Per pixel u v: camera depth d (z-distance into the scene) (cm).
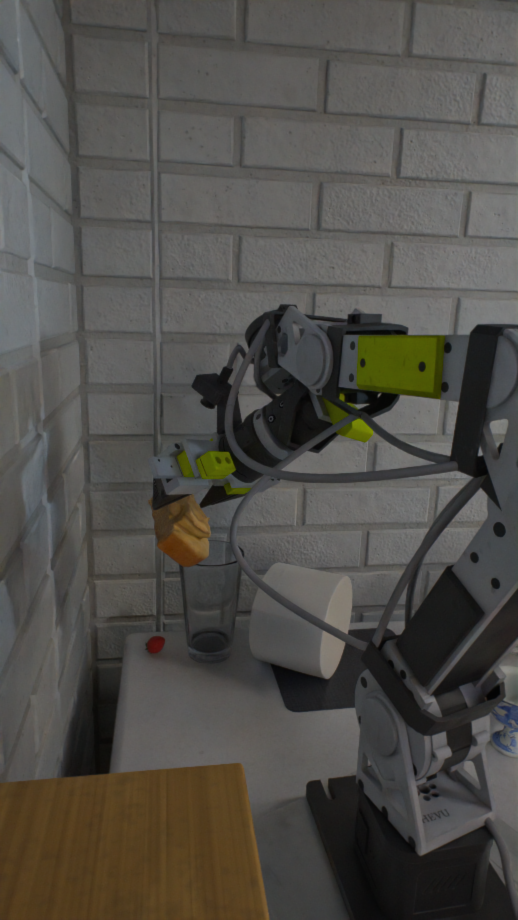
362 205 89.2
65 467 77.8
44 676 61.8
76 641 83.7
